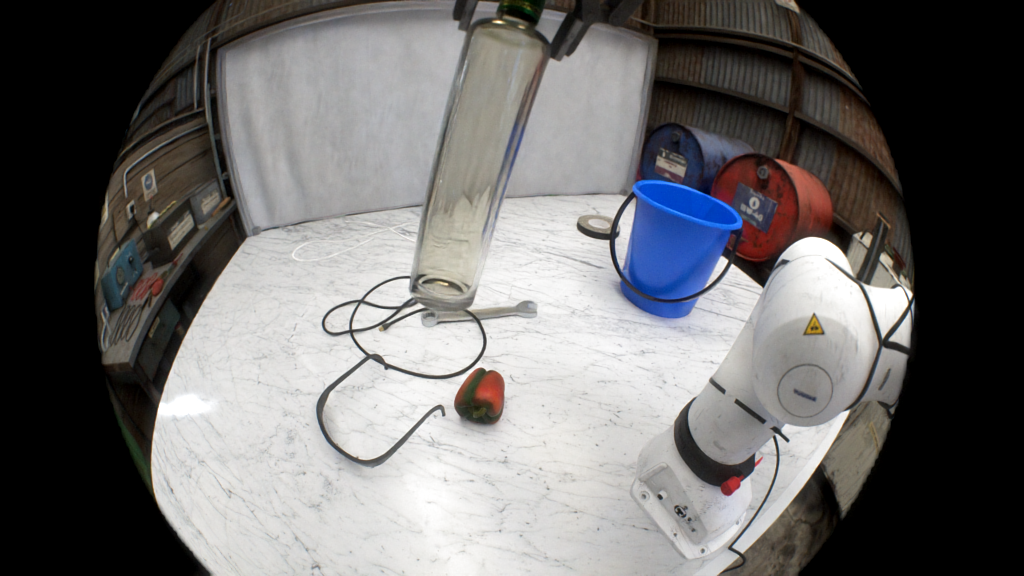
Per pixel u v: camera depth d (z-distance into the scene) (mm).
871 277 633
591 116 1176
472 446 438
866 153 845
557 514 355
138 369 500
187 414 376
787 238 1142
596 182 1388
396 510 346
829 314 124
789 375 140
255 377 489
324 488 352
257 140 817
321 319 640
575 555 306
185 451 313
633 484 380
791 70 1301
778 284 195
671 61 2474
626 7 144
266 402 450
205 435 358
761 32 1367
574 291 770
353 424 448
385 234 980
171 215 866
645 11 2261
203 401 413
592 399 515
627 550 305
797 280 168
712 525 267
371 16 722
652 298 661
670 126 1716
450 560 298
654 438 427
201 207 1165
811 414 128
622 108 1182
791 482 329
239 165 839
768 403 162
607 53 1020
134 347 485
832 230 1437
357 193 1079
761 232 1290
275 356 539
